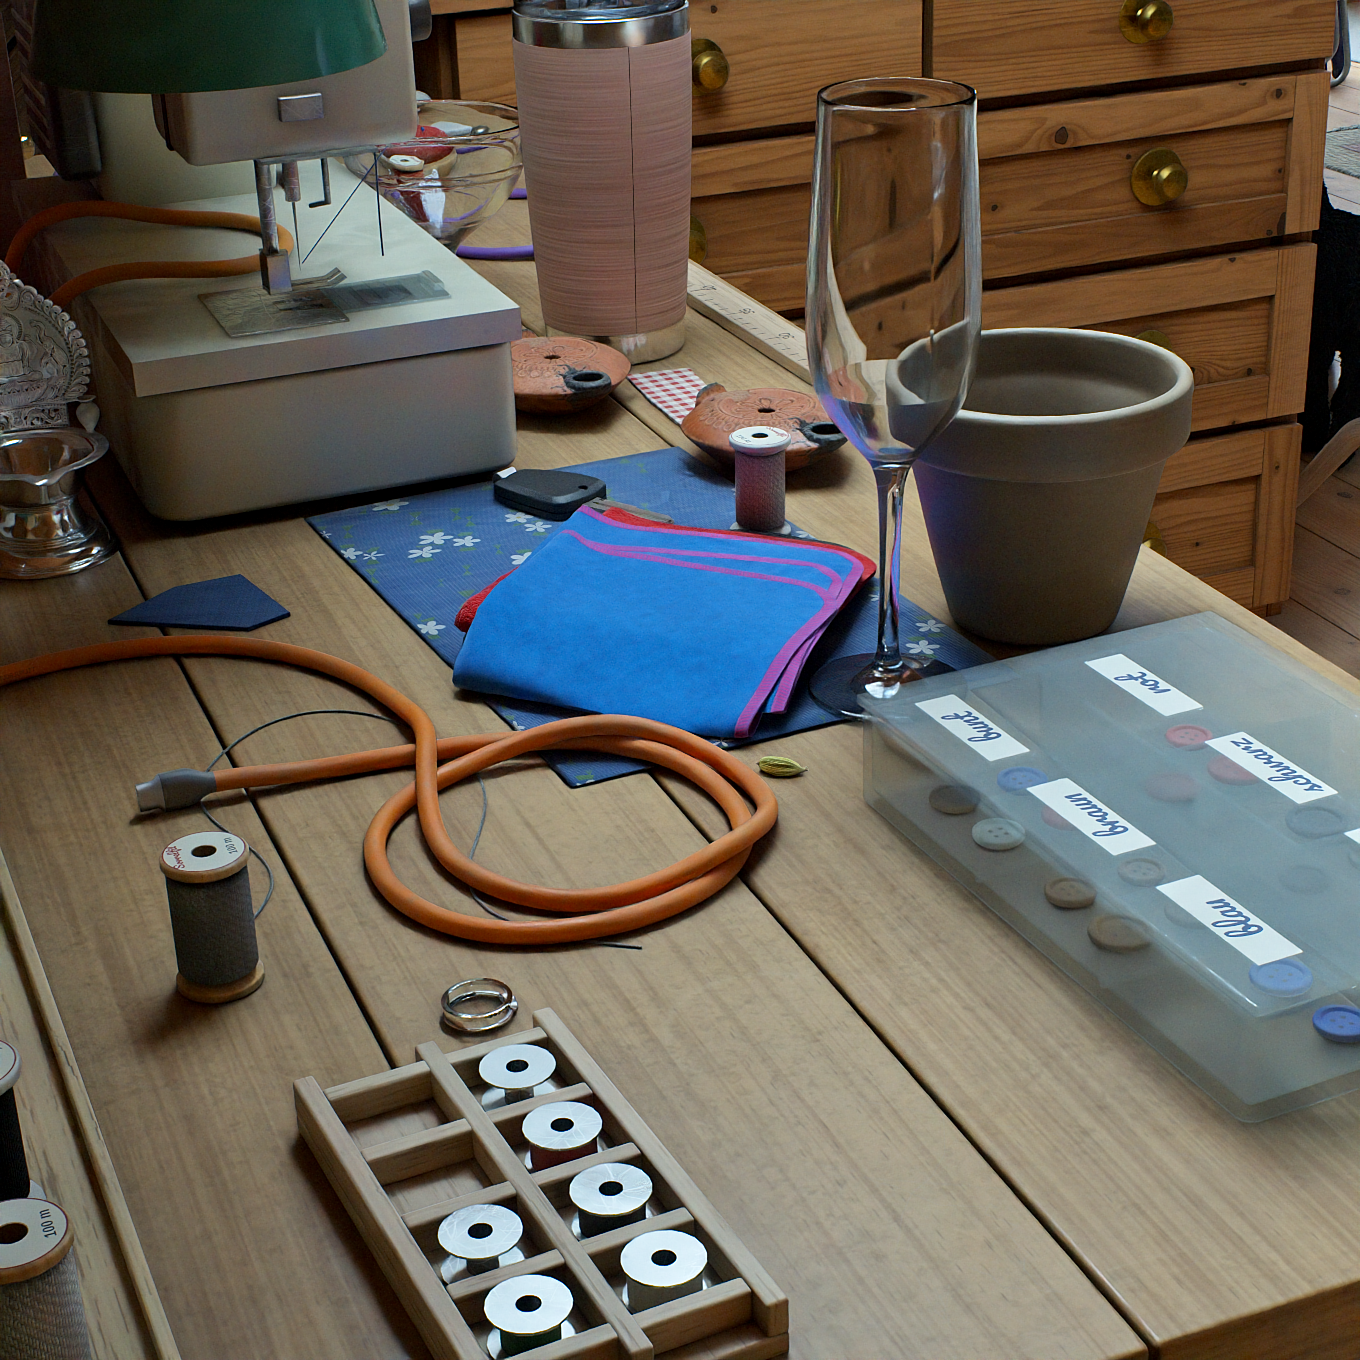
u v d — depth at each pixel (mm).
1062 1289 581
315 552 1024
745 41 2045
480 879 757
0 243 1369
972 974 709
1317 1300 577
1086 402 943
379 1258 594
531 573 922
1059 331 943
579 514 985
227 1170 635
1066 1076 661
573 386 1142
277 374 1031
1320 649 2671
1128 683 792
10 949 701
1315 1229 598
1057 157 2210
